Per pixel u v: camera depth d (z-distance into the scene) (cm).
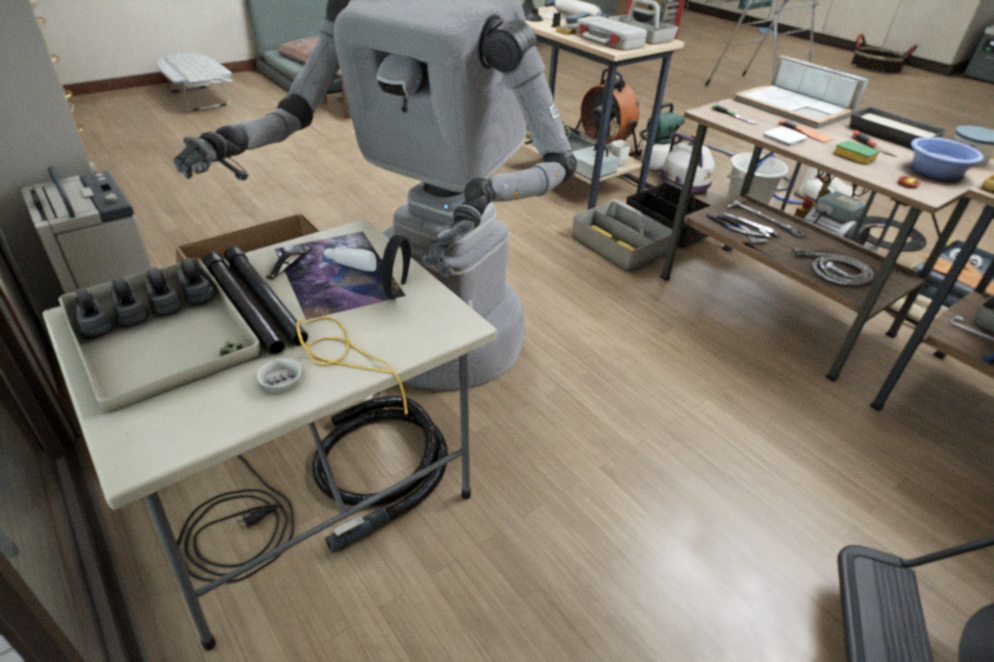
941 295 187.5
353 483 183.1
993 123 456.9
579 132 353.6
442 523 173.8
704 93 483.8
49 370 199.3
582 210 323.4
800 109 234.6
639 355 234.1
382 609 154.0
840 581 152.5
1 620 87.5
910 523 180.3
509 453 194.5
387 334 139.0
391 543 168.3
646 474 190.2
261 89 448.7
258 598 154.9
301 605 153.9
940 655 150.8
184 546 164.3
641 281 273.5
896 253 194.6
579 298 261.5
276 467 186.5
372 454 191.9
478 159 169.7
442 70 150.8
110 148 359.0
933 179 193.3
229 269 156.5
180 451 111.0
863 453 200.5
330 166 352.4
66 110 195.6
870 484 190.8
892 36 569.1
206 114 406.4
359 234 172.5
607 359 231.6
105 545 164.1
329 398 122.8
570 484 186.1
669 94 478.3
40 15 391.2
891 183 189.7
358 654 145.4
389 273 141.0
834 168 197.1
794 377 228.0
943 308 253.8
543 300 259.3
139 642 145.5
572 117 430.2
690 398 217.1
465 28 149.2
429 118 165.6
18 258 208.4
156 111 406.9
